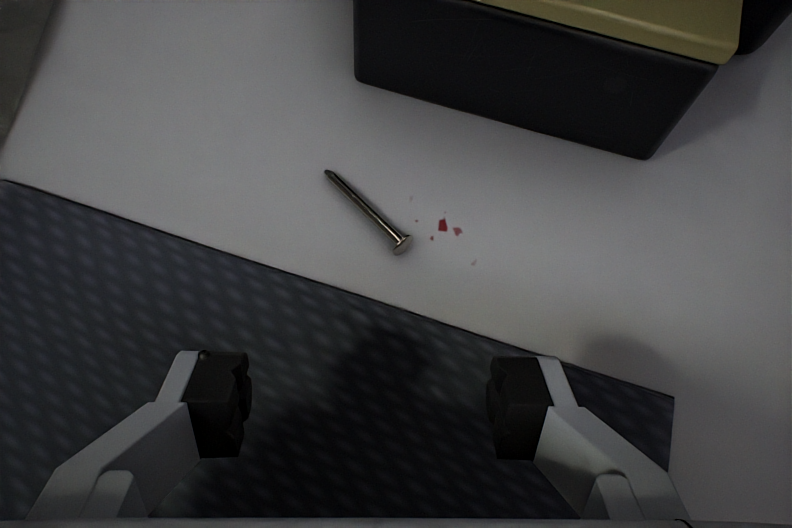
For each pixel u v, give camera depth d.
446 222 0.202
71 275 0.183
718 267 0.200
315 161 0.211
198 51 0.231
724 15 0.172
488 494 0.161
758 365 0.185
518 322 0.187
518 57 0.192
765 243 0.206
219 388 0.115
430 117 0.223
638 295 0.194
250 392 0.132
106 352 0.173
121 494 0.092
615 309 0.191
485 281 0.193
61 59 0.225
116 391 0.168
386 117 0.222
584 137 0.215
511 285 0.193
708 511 0.165
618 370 0.182
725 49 0.168
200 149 0.210
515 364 0.124
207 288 0.184
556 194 0.210
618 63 0.182
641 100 0.192
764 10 0.224
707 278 0.198
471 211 0.205
